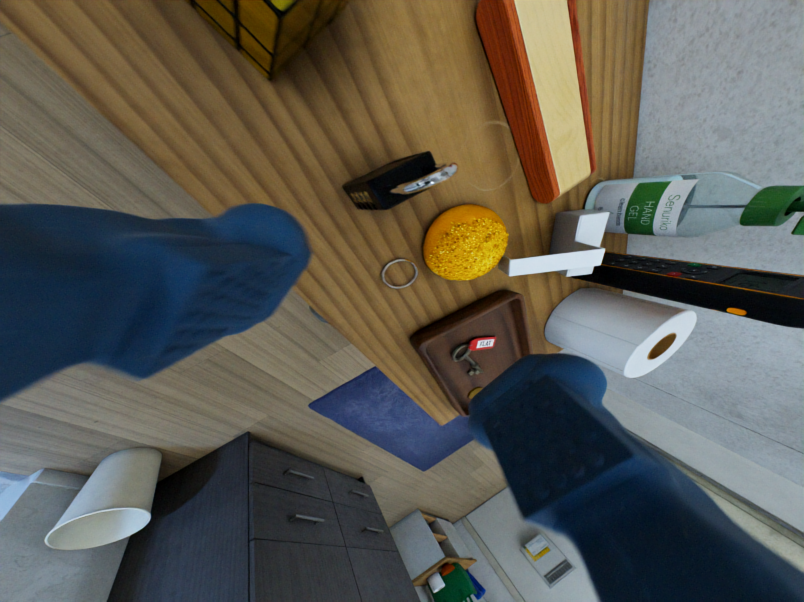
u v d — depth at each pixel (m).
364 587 1.066
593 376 0.064
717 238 0.268
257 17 0.095
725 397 0.401
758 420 0.387
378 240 0.201
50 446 0.945
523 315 0.285
